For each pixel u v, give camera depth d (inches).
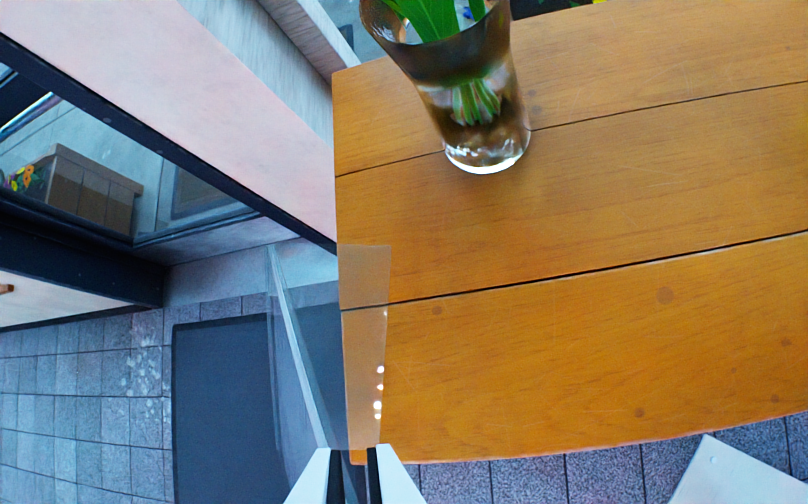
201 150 27.62
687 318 12.70
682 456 39.66
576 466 43.40
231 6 20.20
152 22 17.20
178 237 58.56
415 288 16.26
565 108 15.95
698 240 13.13
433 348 15.46
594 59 16.00
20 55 16.90
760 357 11.51
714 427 11.55
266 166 30.47
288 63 25.17
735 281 12.37
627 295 13.59
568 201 15.07
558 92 16.20
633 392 12.77
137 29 17.41
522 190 15.77
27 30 15.92
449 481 47.66
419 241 16.67
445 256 16.17
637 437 12.36
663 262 13.41
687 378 12.25
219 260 67.13
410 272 16.48
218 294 65.65
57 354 77.80
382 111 18.78
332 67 28.58
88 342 74.69
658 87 14.82
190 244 61.27
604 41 16.03
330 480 3.06
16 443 77.33
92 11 15.91
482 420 14.23
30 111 26.12
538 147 15.95
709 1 14.77
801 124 12.49
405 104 18.47
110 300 63.65
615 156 14.84
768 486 34.88
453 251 16.11
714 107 13.87
